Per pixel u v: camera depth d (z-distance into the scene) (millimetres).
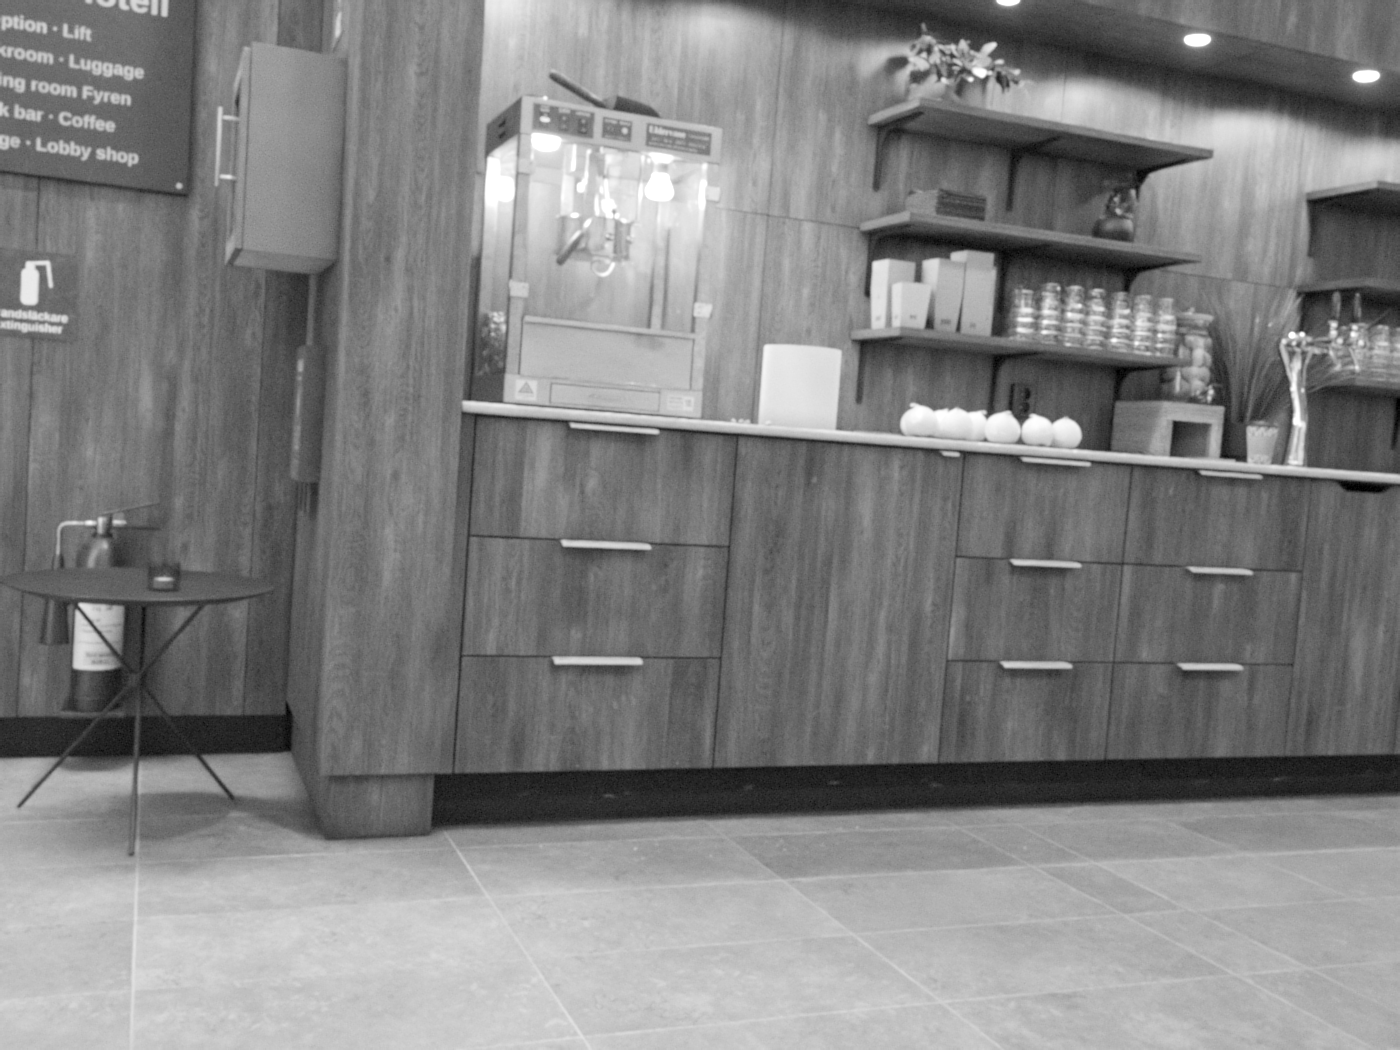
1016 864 3019
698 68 3771
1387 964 2569
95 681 3215
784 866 2878
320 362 3026
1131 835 3333
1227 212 4477
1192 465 3559
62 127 3195
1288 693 3774
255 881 2555
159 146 3273
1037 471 3411
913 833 3204
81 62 3198
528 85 3603
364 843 2827
